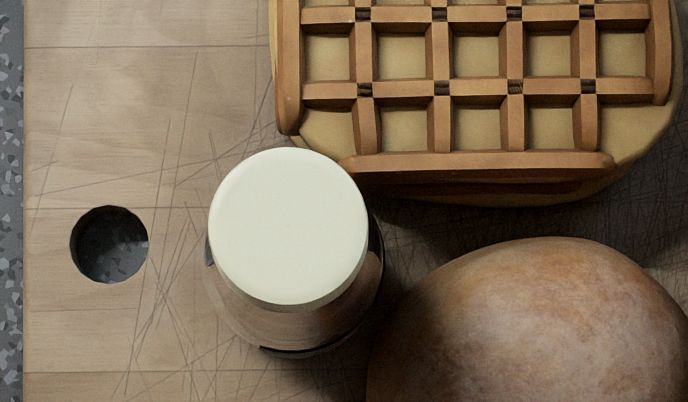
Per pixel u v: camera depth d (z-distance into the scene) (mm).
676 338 496
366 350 537
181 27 544
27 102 542
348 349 537
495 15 502
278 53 504
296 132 506
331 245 374
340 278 373
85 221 551
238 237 374
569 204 542
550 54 507
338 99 500
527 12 502
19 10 560
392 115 504
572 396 483
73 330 536
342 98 499
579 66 501
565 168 499
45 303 536
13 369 550
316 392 536
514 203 526
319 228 374
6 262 553
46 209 539
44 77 542
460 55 506
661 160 543
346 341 537
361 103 499
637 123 505
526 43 506
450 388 488
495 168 498
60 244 538
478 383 486
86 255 554
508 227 541
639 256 541
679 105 545
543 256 500
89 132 541
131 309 537
